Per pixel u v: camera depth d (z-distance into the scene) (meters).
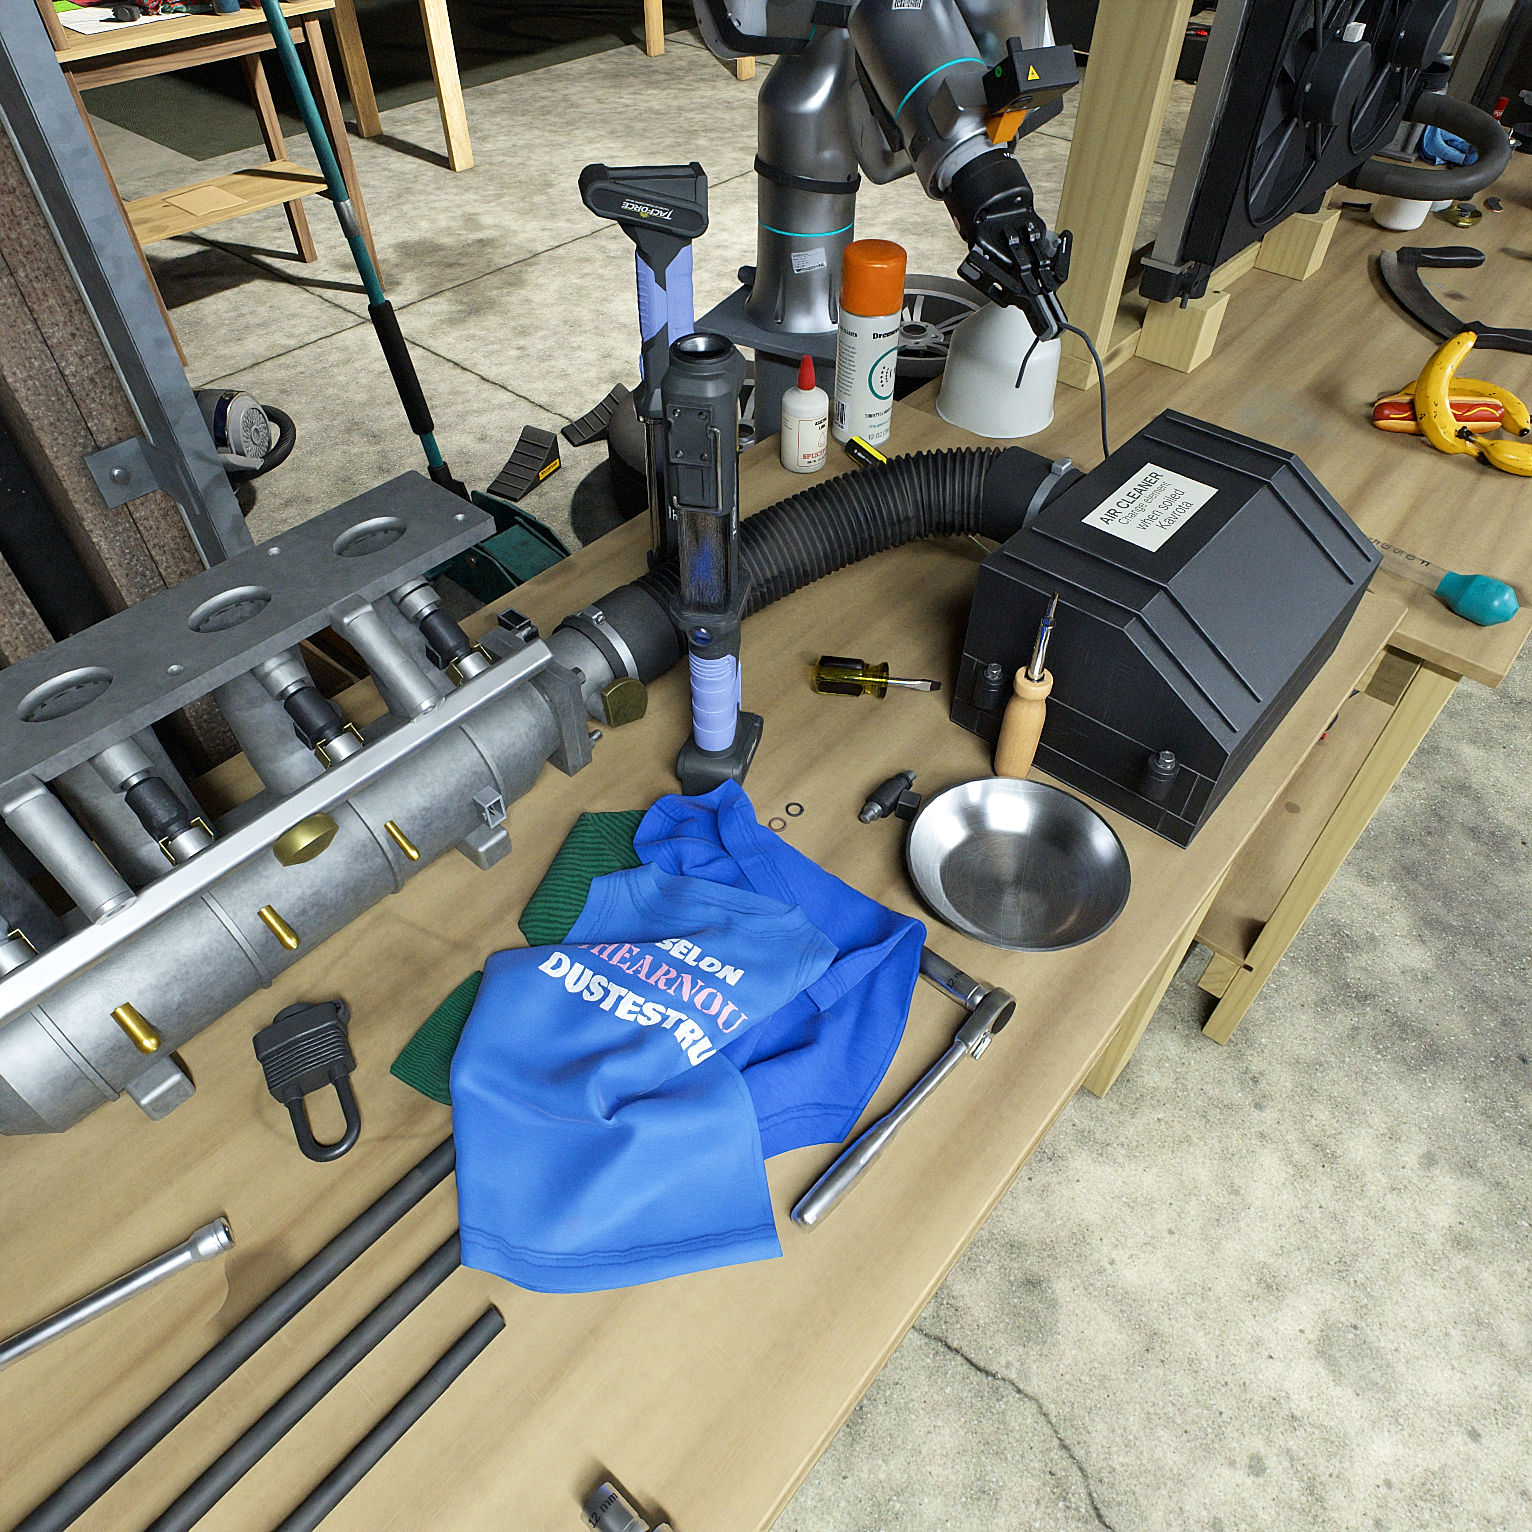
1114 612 0.734
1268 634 0.783
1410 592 1.114
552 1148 0.626
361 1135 0.639
